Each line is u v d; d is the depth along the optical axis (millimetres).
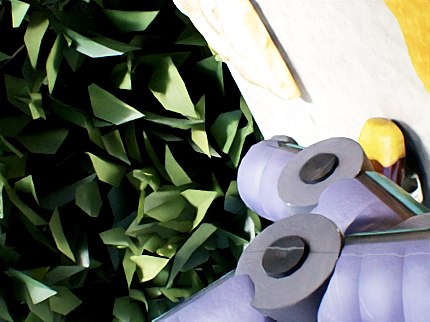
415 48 67
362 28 102
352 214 52
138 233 435
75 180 499
